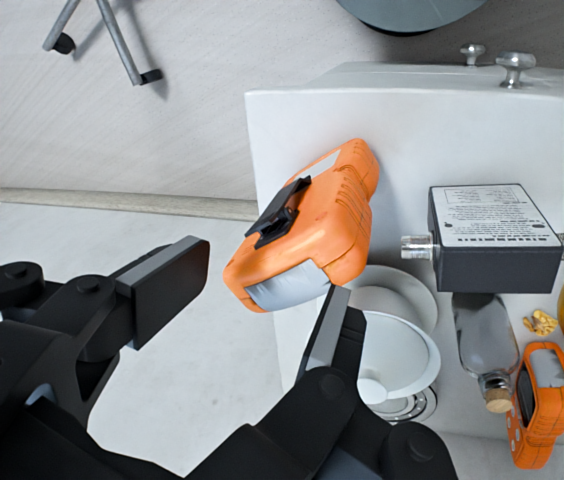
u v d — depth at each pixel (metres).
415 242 0.191
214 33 0.717
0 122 1.038
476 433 0.364
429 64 0.471
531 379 0.248
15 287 0.068
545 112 0.179
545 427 0.231
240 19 0.687
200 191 0.970
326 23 0.650
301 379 0.064
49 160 1.069
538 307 0.252
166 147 0.918
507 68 0.264
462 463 0.347
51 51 0.838
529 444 0.257
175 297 0.102
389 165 0.224
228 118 0.823
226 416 0.419
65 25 0.708
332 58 0.685
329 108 0.214
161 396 0.447
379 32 0.619
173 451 0.381
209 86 0.789
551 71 0.425
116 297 0.081
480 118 0.192
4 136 1.069
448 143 0.206
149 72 0.756
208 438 0.395
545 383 0.230
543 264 0.151
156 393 0.451
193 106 0.829
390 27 0.387
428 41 0.619
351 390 0.064
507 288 0.164
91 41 0.796
